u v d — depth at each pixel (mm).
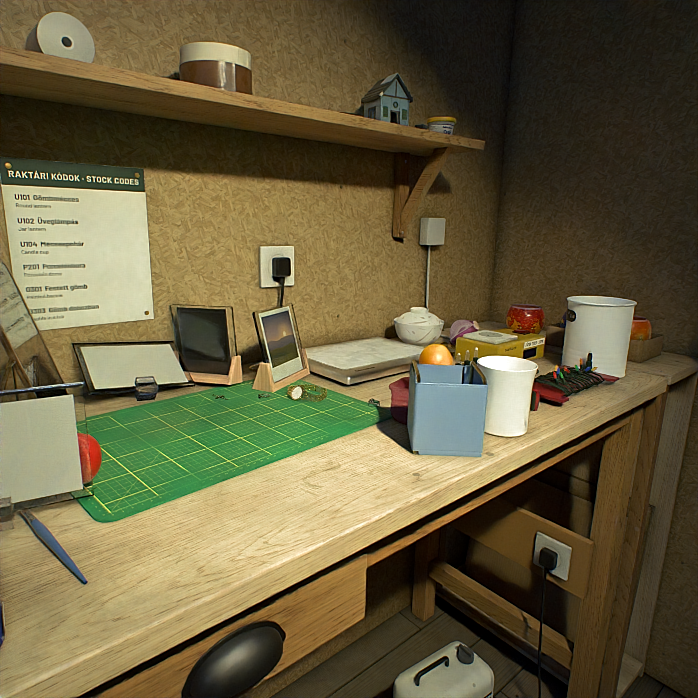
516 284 1558
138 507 530
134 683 404
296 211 1102
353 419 781
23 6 738
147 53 855
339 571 536
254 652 453
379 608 1558
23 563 446
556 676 1373
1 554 457
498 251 1589
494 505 1313
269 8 978
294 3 1009
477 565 1691
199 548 471
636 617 1403
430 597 1598
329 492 574
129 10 826
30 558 453
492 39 1407
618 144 1292
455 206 1437
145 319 933
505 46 1448
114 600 405
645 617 1385
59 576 431
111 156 849
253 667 448
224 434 716
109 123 838
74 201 824
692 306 1218
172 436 706
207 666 438
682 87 1175
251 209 1032
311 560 477
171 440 693
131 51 839
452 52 1317
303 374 990
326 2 1054
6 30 731
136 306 918
